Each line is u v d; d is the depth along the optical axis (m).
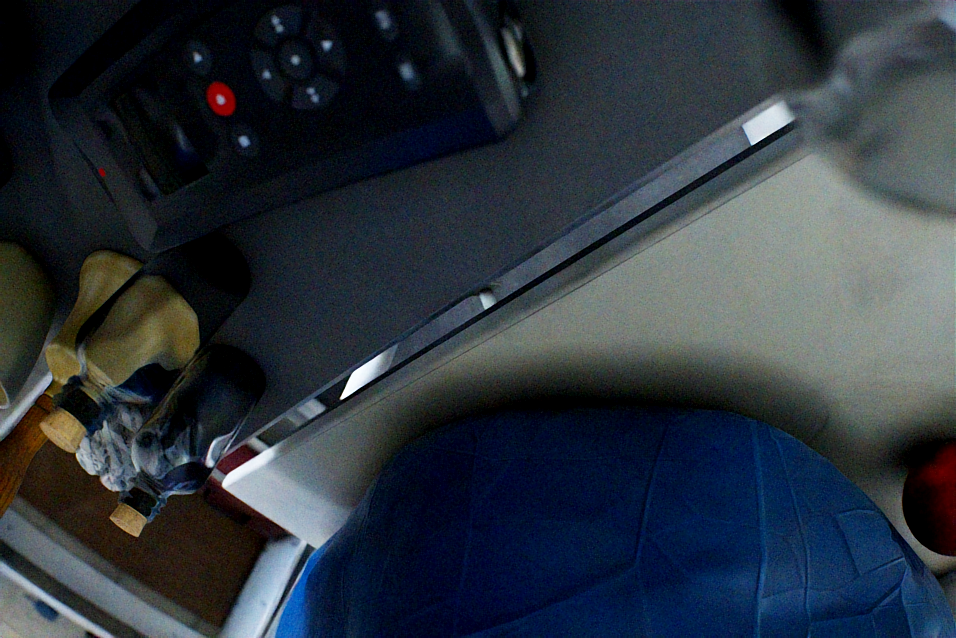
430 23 0.096
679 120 0.130
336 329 0.223
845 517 0.163
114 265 0.226
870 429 0.218
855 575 0.153
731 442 0.188
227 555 1.432
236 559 1.445
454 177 0.161
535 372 0.252
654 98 0.128
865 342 0.189
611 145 0.140
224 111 0.121
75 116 0.135
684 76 0.122
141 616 1.170
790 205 0.164
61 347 0.206
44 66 0.165
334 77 0.109
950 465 0.183
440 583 0.178
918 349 0.182
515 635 0.156
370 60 0.104
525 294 0.239
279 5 0.099
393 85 0.107
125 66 0.118
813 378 0.209
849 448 0.230
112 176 0.148
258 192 0.138
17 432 0.187
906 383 0.195
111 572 1.190
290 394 0.268
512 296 0.308
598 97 0.132
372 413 0.312
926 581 0.158
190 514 1.409
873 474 0.238
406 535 0.208
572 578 0.166
